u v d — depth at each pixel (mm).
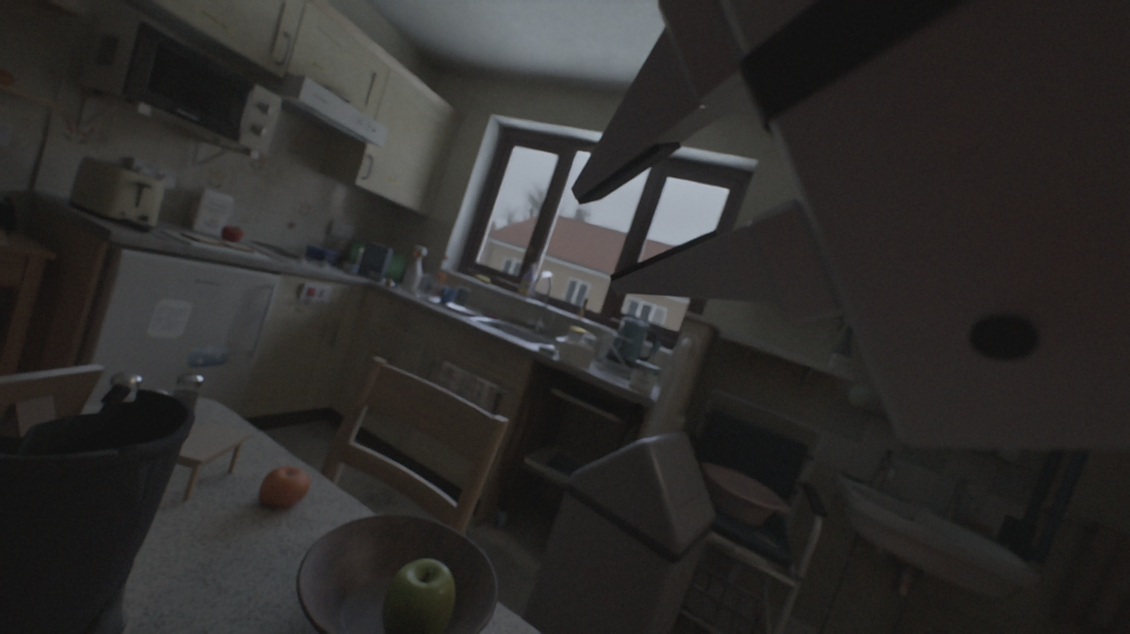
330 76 2115
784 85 63
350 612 483
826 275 84
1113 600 1537
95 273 1438
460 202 2899
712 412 2085
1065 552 1669
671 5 87
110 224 1496
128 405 366
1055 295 52
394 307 2288
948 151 54
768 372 2101
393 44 2682
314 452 2153
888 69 56
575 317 2498
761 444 1984
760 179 2181
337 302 2237
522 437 2135
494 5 2072
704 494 1363
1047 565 1685
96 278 1444
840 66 58
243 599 471
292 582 511
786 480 1934
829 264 69
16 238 1469
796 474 1923
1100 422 53
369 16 2501
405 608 443
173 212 2005
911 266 61
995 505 1747
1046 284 53
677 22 87
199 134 1996
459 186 2912
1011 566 1401
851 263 66
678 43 89
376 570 545
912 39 54
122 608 366
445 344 2132
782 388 2072
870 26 55
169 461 345
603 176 119
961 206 55
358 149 2416
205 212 2019
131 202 1578
